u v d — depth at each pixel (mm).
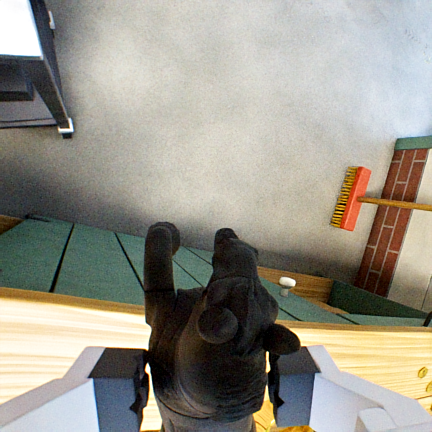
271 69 1266
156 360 76
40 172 867
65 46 856
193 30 1069
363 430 59
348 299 1356
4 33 306
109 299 367
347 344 445
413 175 1562
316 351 90
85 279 410
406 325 691
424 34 1749
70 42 862
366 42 1520
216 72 1143
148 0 965
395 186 1628
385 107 1636
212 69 1133
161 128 1063
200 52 1097
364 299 1293
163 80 1041
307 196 1436
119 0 917
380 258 1571
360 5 1472
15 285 310
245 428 101
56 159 888
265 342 53
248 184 1276
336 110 1469
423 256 1399
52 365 246
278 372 78
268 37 1237
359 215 1617
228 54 1157
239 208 1266
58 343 248
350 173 1514
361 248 1649
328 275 1550
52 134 873
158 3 985
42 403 52
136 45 971
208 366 52
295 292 1341
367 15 1504
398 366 516
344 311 1238
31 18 316
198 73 1106
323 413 77
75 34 866
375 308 1241
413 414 63
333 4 1386
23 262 392
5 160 811
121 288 425
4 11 304
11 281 317
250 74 1219
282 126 1328
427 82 1799
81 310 258
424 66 1772
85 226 877
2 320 224
